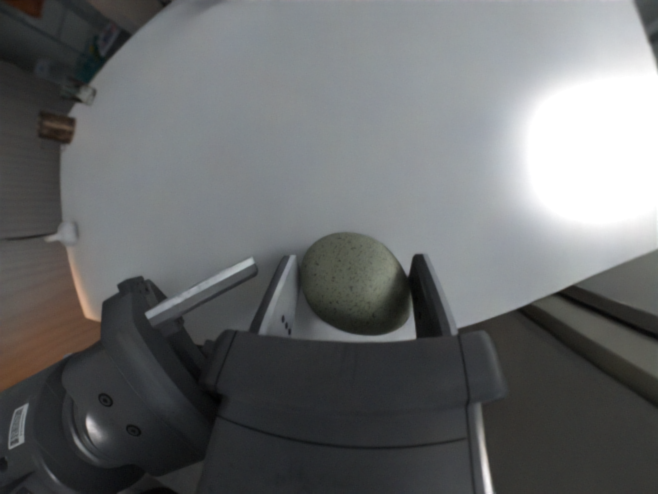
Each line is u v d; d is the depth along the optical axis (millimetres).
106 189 201
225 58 147
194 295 79
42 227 247
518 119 114
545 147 112
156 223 186
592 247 111
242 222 168
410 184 144
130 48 163
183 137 166
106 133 190
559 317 262
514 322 394
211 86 154
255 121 154
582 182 106
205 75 153
